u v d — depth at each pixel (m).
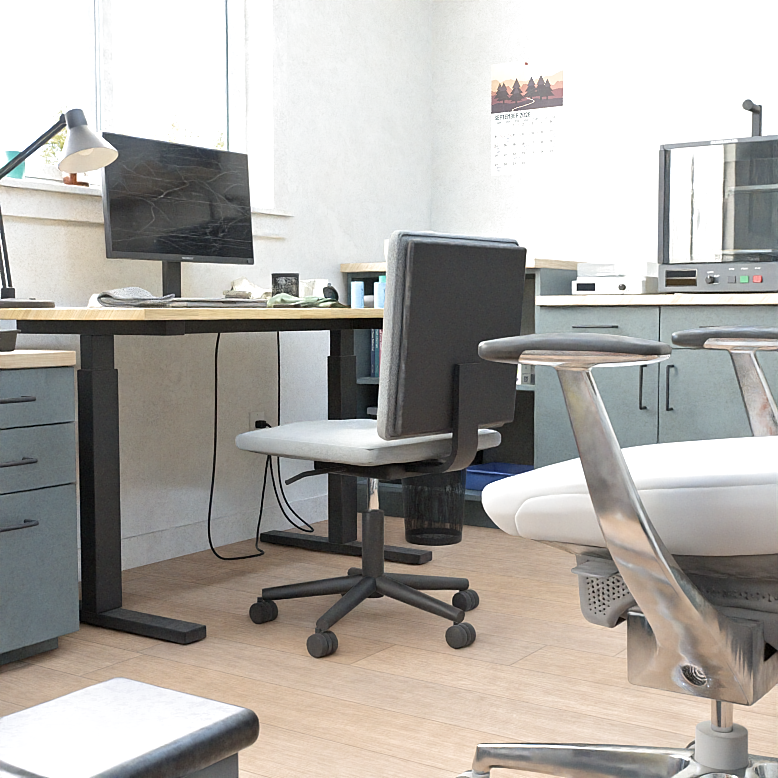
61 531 2.427
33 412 2.356
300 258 3.922
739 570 1.285
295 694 2.218
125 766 1.207
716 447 1.620
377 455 2.380
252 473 3.756
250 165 3.801
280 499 3.880
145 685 1.460
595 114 4.193
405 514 3.671
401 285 2.334
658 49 4.048
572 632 2.642
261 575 3.218
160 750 1.250
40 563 2.384
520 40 4.343
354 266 4.042
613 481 1.196
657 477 1.248
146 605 2.892
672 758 1.486
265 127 3.757
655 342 1.162
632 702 2.169
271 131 3.754
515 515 1.358
